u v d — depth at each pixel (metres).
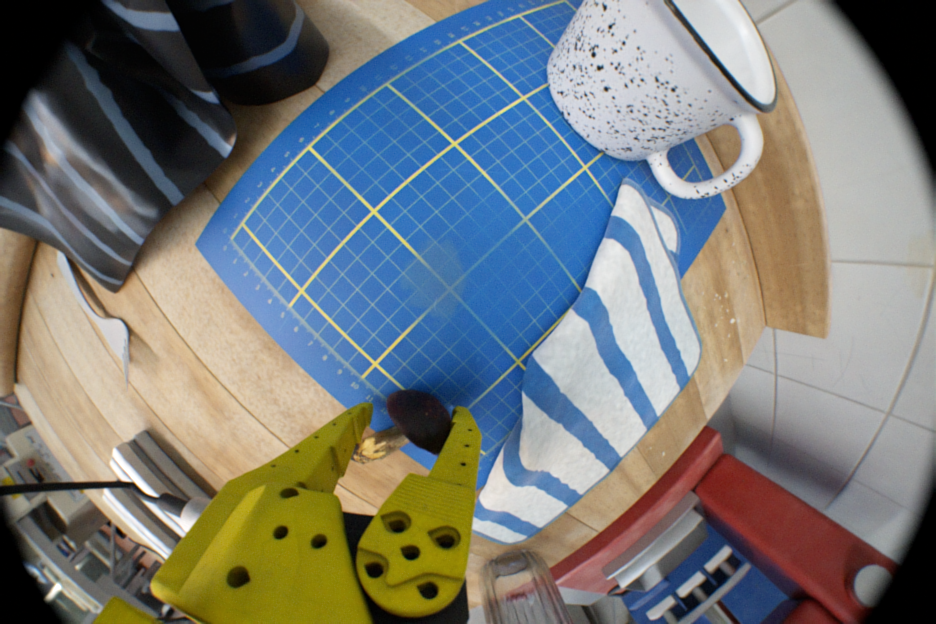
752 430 0.294
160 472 0.094
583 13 0.050
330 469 0.072
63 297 0.063
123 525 0.106
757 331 0.168
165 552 0.090
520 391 0.127
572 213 0.112
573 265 0.118
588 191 0.111
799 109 0.051
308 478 0.057
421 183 0.100
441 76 0.088
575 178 0.108
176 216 0.081
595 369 0.127
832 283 0.090
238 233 0.089
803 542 0.096
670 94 0.051
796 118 0.052
